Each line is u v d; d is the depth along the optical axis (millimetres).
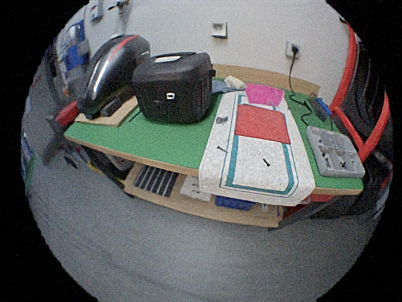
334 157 305
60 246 528
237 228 956
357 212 514
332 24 262
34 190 843
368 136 292
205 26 545
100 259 661
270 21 440
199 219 1017
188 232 942
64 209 893
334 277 357
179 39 624
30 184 859
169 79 312
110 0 335
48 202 859
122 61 421
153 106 386
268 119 444
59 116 643
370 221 567
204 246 865
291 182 284
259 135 388
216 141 380
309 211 486
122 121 461
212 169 317
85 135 428
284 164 320
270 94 570
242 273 699
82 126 477
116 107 492
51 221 694
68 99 1032
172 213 1048
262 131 400
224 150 350
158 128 432
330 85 560
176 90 333
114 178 861
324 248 682
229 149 359
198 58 323
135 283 591
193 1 432
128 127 444
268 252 792
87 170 1309
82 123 496
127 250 787
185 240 896
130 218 988
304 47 476
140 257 765
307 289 434
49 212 766
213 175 317
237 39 569
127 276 621
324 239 745
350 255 446
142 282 612
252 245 849
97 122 456
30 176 989
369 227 512
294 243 802
